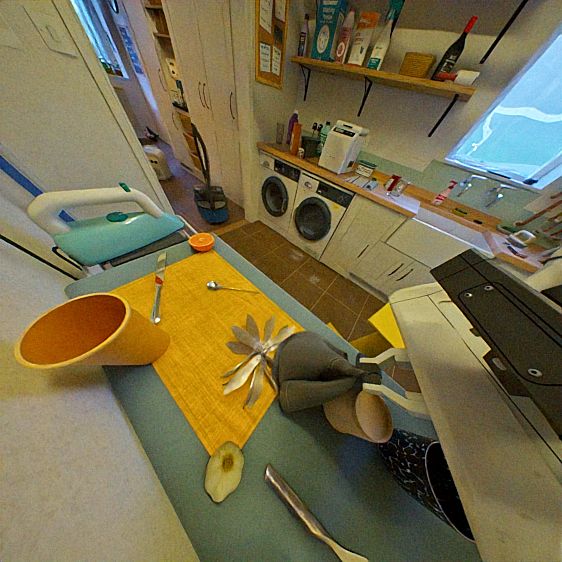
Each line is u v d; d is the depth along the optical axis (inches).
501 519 2.53
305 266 69.24
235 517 6.86
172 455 7.64
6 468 4.15
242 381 9.20
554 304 2.25
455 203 47.52
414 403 4.27
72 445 5.64
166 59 68.26
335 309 56.95
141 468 7.06
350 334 51.49
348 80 47.86
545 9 27.58
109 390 8.74
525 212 40.52
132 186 39.12
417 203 45.58
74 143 29.37
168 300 12.67
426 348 4.74
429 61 34.24
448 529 7.78
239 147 66.08
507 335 2.50
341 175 49.62
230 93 54.63
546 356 2.10
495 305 2.79
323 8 39.90
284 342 11.73
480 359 3.96
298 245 75.72
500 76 33.19
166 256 15.62
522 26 29.41
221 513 6.85
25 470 4.38
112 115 30.67
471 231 44.75
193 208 81.70
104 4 94.05
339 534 7.08
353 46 40.91
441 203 49.48
